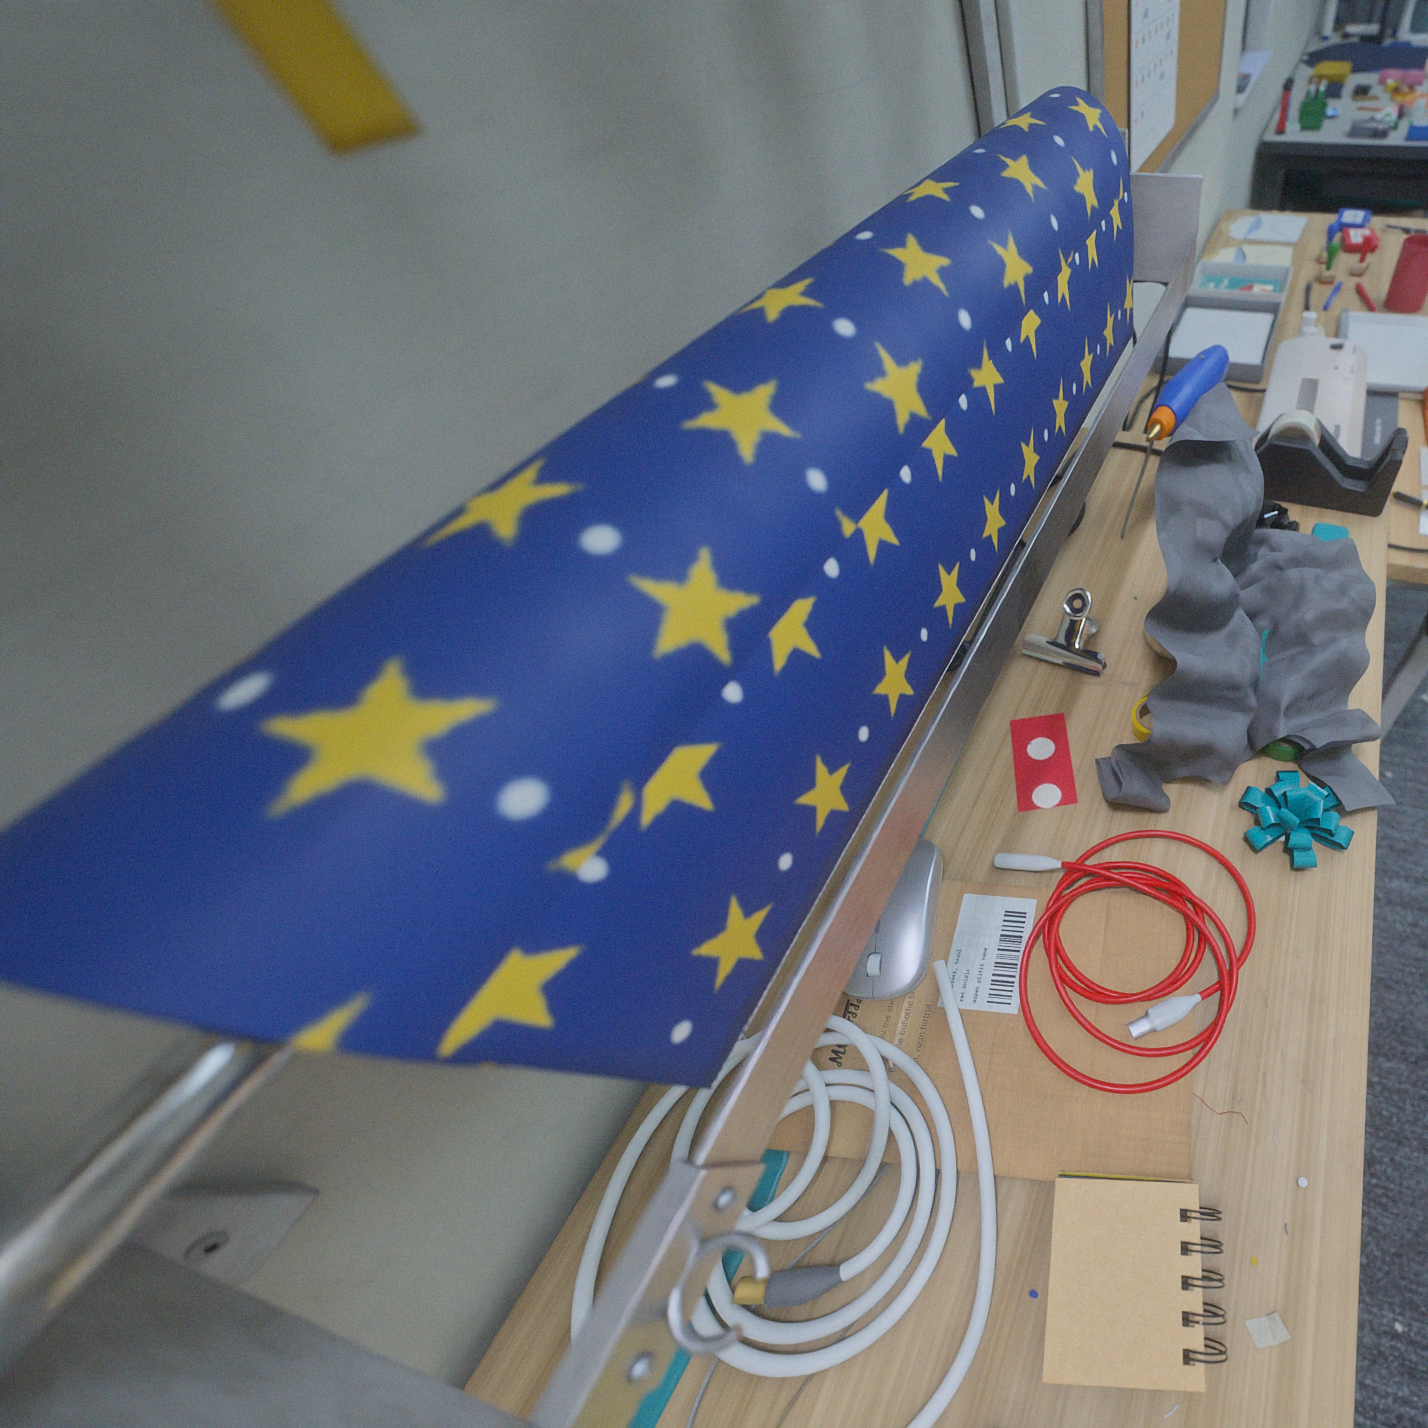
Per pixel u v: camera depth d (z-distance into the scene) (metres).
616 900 0.146
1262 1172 0.297
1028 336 0.300
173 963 0.093
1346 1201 0.290
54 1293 0.101
